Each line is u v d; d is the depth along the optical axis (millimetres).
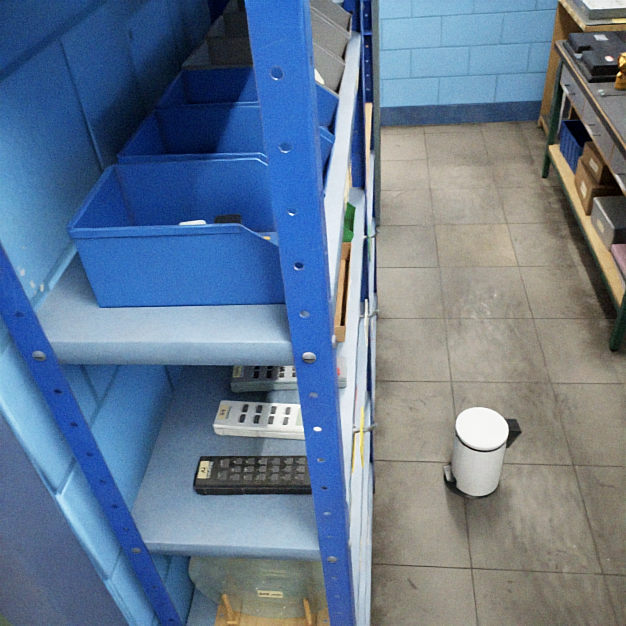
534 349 2681
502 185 3771
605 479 2167
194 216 675
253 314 580
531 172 3867
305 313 576
